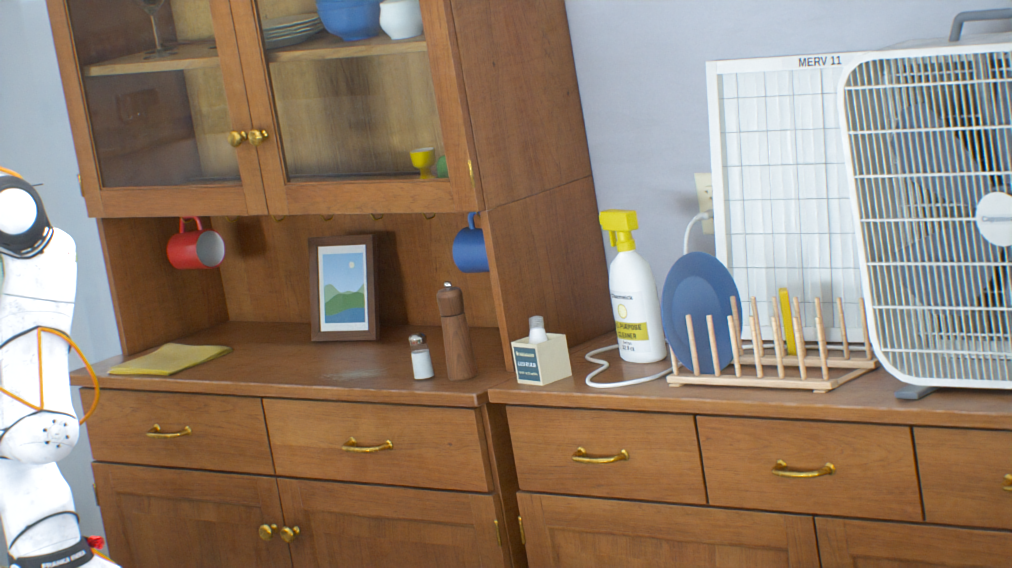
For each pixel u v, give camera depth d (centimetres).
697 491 443.2
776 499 432.2
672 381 447.7
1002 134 399.3
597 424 454.5
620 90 488.5
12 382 397.7
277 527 518.3
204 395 523.2
